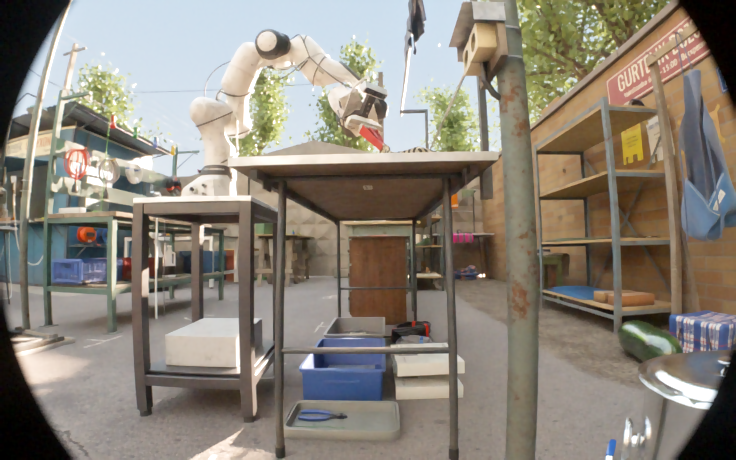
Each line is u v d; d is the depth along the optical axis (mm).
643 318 2110
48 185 1984
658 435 429
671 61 1734
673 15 1623
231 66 1133
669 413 414
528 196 635
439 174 856
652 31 1861
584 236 2874
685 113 1390
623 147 2306
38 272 4054
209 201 986
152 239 4223
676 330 1397
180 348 1016
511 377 633
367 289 2110
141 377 940
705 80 1487
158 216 1062
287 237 4906
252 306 988
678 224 1591
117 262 2312
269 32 1059
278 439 778
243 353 960
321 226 6114
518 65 652
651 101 1977
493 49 632
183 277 2743
